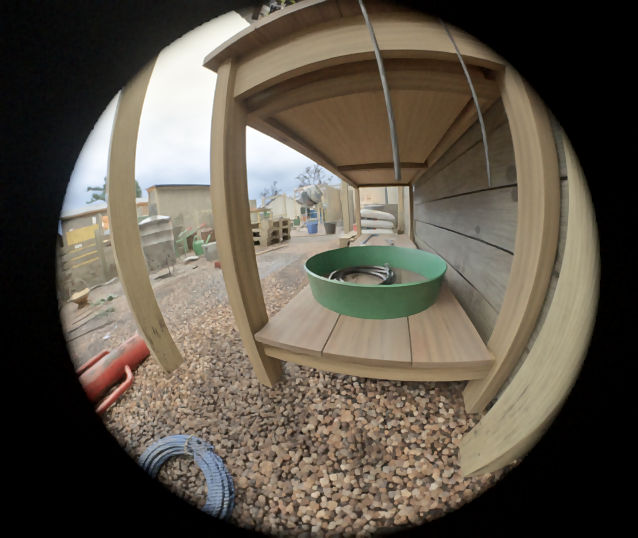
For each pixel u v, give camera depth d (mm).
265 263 1758
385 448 236
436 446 207
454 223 629
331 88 233
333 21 122
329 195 8012
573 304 63
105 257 1512
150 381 335
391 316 387
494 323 315
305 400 376
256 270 377
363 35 128
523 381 112
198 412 295
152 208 1349
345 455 233
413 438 241
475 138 331
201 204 5067
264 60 184
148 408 242
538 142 94
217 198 282
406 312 385
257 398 379
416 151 649
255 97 278
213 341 597
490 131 249
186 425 245
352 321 398
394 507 108
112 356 280
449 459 168
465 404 276
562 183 94
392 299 367
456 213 597
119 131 177
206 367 465
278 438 270
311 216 9229
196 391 359
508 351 191
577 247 60
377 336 337
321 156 703
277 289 1104
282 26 127
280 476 186
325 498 143
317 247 2413
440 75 155
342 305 416
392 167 878
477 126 297
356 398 377
